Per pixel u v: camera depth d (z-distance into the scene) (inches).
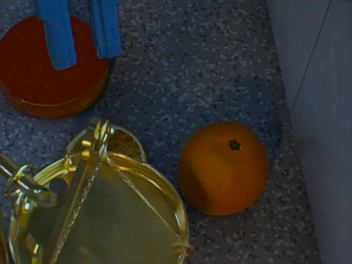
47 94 21.08
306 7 20.35
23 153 21.11
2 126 21.42
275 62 22.98
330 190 19.36
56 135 21.42
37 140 21.31
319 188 20.13
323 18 19.18
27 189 9.99
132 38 23.00
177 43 23.03
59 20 17.36
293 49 21.57
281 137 21.89
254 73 22.76
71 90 21.15
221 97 22.33
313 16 19.87
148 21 23.30
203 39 23.16
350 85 17.74
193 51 22.95
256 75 22.74
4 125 21.44
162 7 23.57
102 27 17.83
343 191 18.51
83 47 21.70
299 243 20.54
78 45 21.73
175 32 23.20
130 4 23.53
